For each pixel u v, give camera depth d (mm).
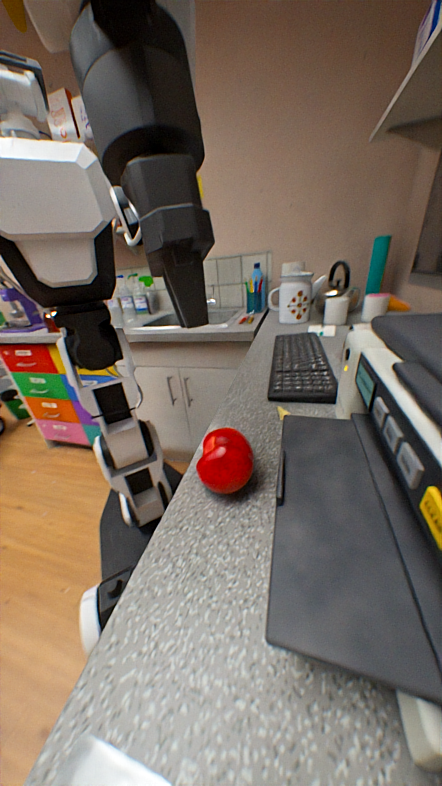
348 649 126
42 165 446
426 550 164
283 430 294
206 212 182
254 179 1227
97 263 558
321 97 1037
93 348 640
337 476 226
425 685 114
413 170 1063
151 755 137
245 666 164
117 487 811
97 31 152
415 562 158
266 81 1059
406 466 148
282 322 1038
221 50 1053
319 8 933
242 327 1042
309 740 137
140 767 134
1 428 2104
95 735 145
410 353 207
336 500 204
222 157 1221
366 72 973
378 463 235
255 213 1292
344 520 188
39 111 468
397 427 169
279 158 1164
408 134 757
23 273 515
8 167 428
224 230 1369
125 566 909
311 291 977
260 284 1277
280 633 134
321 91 1029
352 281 1316
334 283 1343
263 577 210
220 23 1018
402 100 626
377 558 163
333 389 441
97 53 156
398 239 1183
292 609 143
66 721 151
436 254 589
